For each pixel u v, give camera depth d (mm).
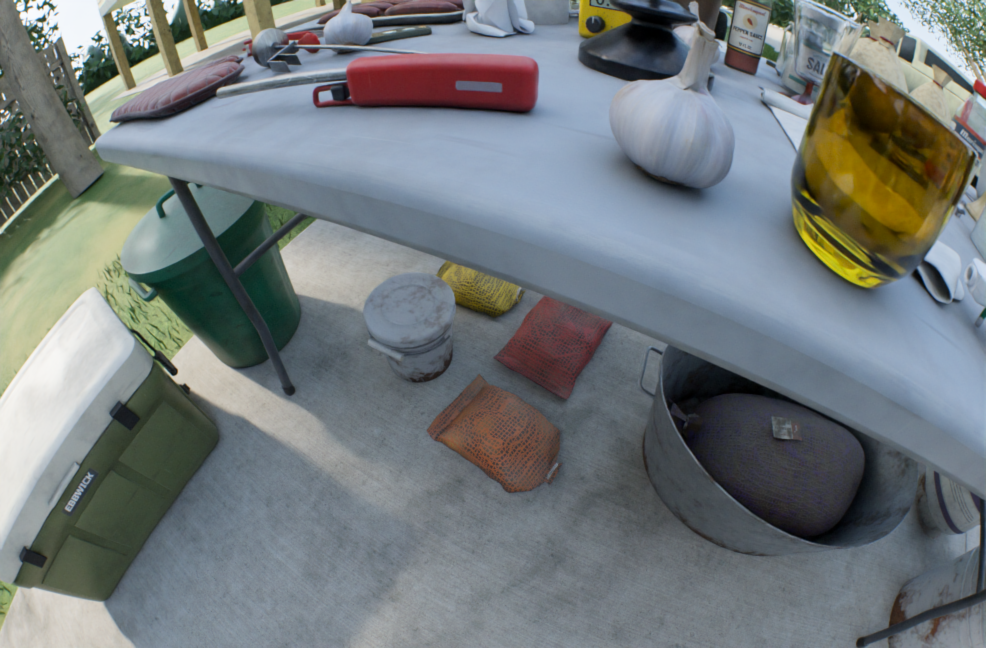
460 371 981
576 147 181
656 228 139
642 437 842
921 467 629
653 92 131
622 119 143
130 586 614
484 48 333
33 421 465
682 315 137
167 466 711
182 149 252
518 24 372
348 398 947
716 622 563
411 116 216
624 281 142
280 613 629
